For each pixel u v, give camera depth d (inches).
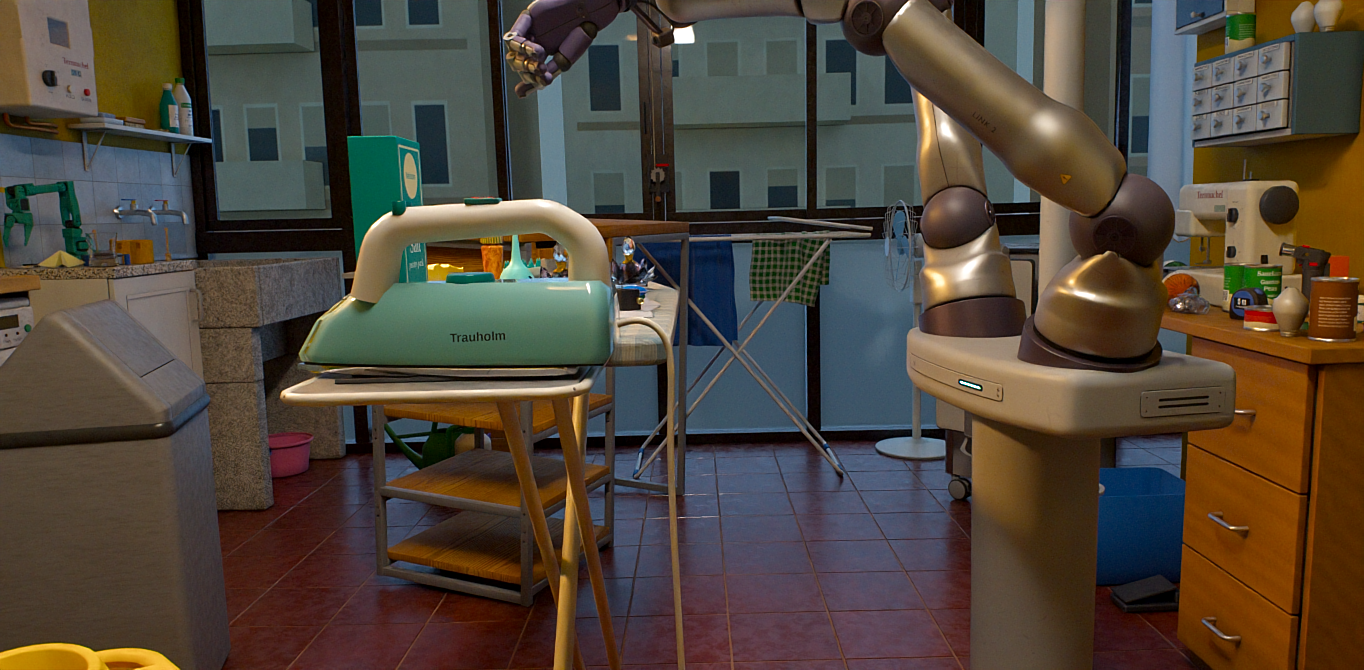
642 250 135.18
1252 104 92.92
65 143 124.70
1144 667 80.57
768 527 118.68
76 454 70.11
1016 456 49.54
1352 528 63.02
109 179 134.30
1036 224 159.18
